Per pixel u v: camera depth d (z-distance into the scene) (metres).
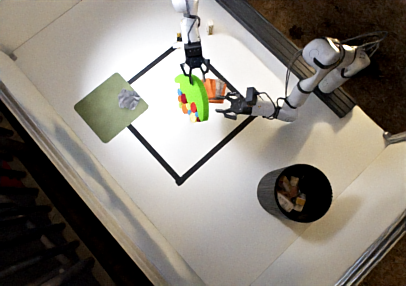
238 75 1.542
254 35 1.574
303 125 1.487
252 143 1.467
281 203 1.172
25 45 1.576
